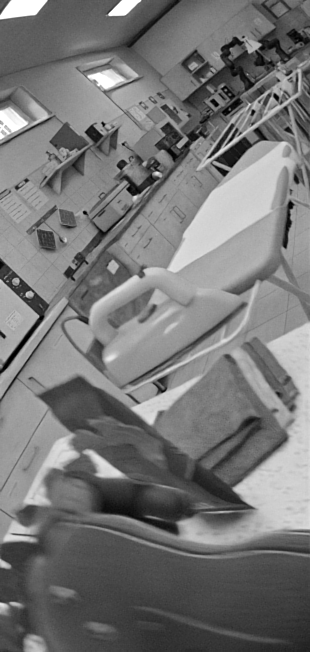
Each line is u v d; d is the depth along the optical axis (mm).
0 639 181
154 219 3466
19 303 2355
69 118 4344
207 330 688
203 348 2911
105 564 102
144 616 90
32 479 1896
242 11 5381
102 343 795
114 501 167
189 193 4075
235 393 435
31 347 2176
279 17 5504
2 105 3948
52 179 3630
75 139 3845
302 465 354
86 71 5474
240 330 633
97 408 303
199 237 1116
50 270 3313
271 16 5539
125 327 789
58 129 4127
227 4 5613
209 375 506
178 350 714
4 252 3070
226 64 5561
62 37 4138
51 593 107
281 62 5577
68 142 3885
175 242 3530
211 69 6302
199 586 90
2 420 1923
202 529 386
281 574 83
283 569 84
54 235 3492
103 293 2804
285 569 84
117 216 3717
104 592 98
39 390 2134
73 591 103
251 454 403
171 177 3976
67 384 311
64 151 3654
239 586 85
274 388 437
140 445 299
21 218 3312
